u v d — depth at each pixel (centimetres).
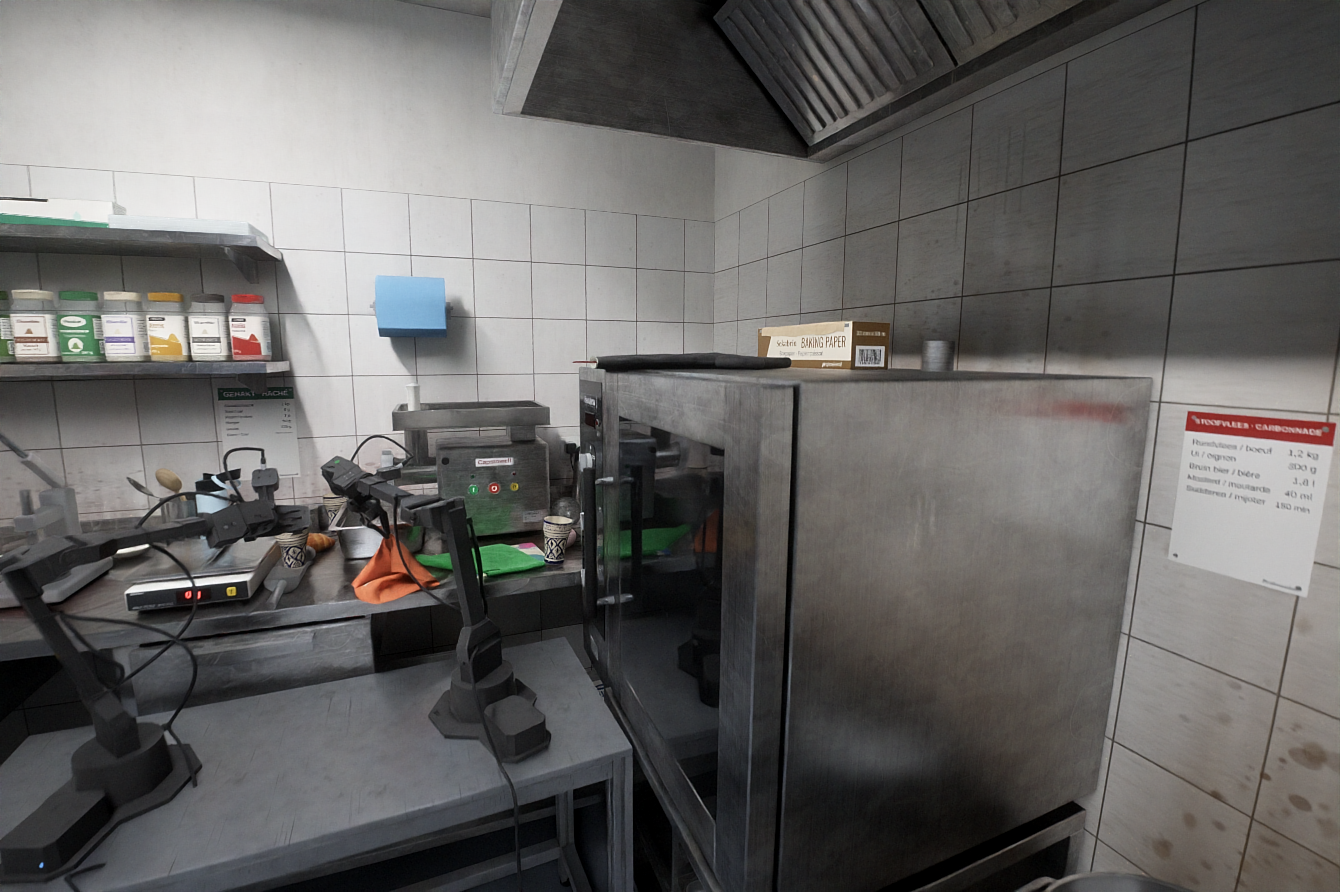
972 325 121.6
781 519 66.7
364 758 103.4
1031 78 106.0
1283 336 75.1
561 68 132.5
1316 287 71.7
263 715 115.1
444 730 110.5
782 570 67.7
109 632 115.3
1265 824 78.2
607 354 219.8
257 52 166.8
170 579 127.1
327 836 86.5
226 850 82.5
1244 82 76.9
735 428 69.2
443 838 149.9
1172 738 89.4
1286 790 76.1
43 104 150.0
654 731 102.1
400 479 170.5
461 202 193.7
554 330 211.1
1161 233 88.1
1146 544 92.4
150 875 77.6
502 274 201.8
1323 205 70.4
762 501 65.4
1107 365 96.8
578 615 229.5
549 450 216.4
